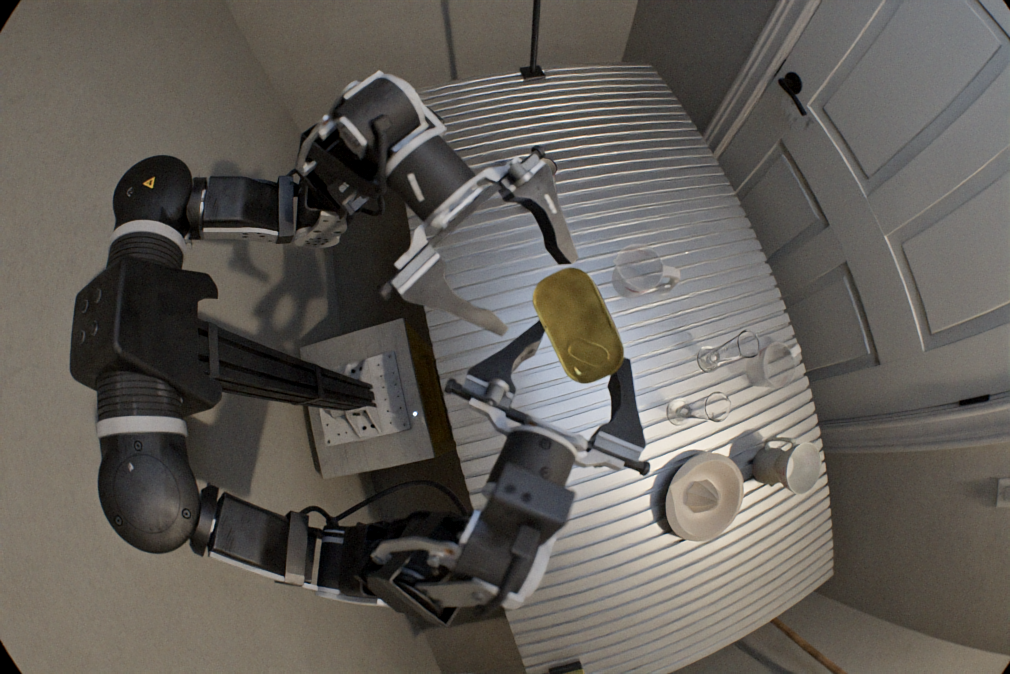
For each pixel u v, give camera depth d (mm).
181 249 286
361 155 265
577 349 338
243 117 813
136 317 204
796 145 712
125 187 222
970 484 296
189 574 351
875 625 474
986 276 264
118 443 177
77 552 160
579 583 617
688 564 629
